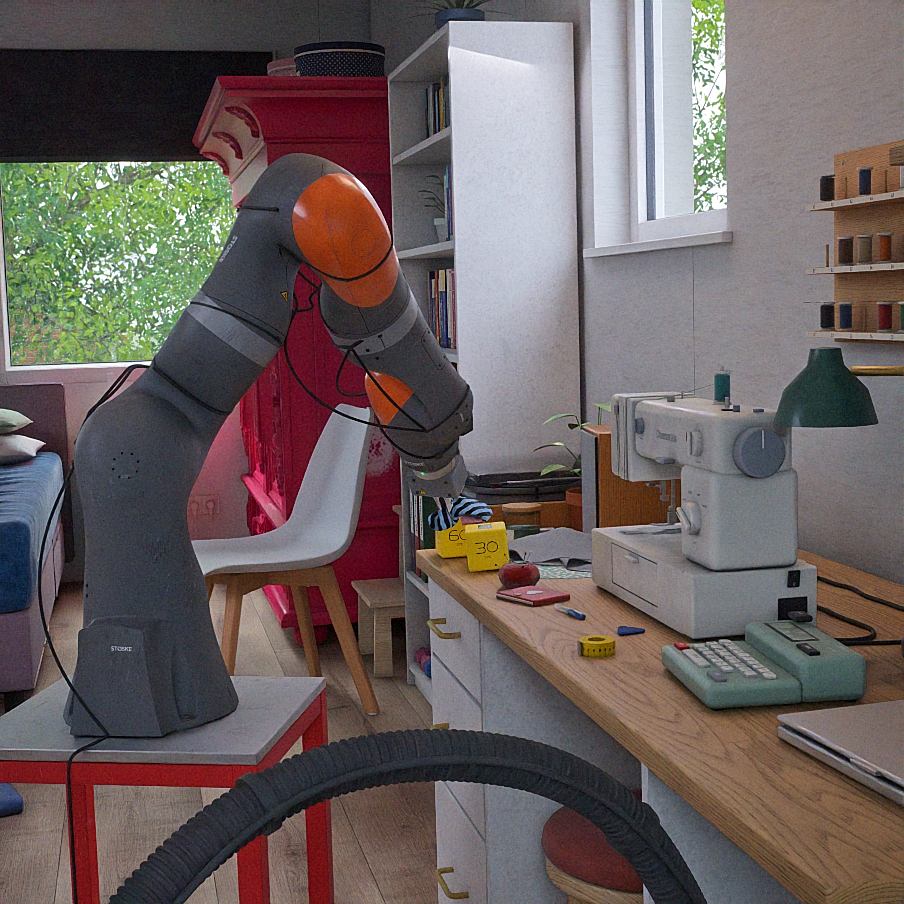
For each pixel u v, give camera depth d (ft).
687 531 6.034
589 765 2.991
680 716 4.913
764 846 3.808
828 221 7.791
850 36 7.457
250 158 17.408
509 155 11.724
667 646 5.497
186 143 20.627
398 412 7.263
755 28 8.548
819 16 7.771
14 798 11.311
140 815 11.191
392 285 6.620
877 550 7.459
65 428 20.348
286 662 15.859
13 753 6.166
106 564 6.338
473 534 7.595
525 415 11.968
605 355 11.535
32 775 6.170
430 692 13.744
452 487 7.710
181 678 6.446
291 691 6.951
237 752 6.023
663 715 4.931
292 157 6.503
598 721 5.149
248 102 15.390
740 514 5.902
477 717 7.288
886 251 6.920
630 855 3.052
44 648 16.853
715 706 4.936
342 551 13.466
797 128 8.089
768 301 8.568
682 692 5.209
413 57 12.924
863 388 5.617
